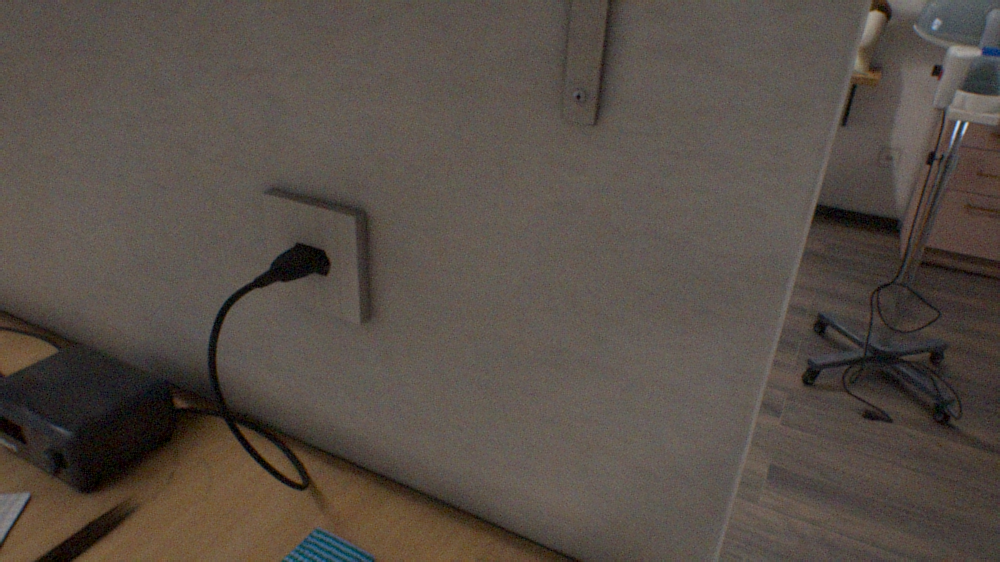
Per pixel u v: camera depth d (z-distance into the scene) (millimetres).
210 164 554
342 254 507
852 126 3681
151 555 517
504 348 488
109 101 581
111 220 648
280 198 514
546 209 428
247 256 577
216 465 606
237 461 612
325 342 574
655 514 483
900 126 3579
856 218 3840
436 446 561
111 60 560
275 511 562
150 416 596
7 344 756
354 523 555
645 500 482
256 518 554
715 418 431
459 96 425
